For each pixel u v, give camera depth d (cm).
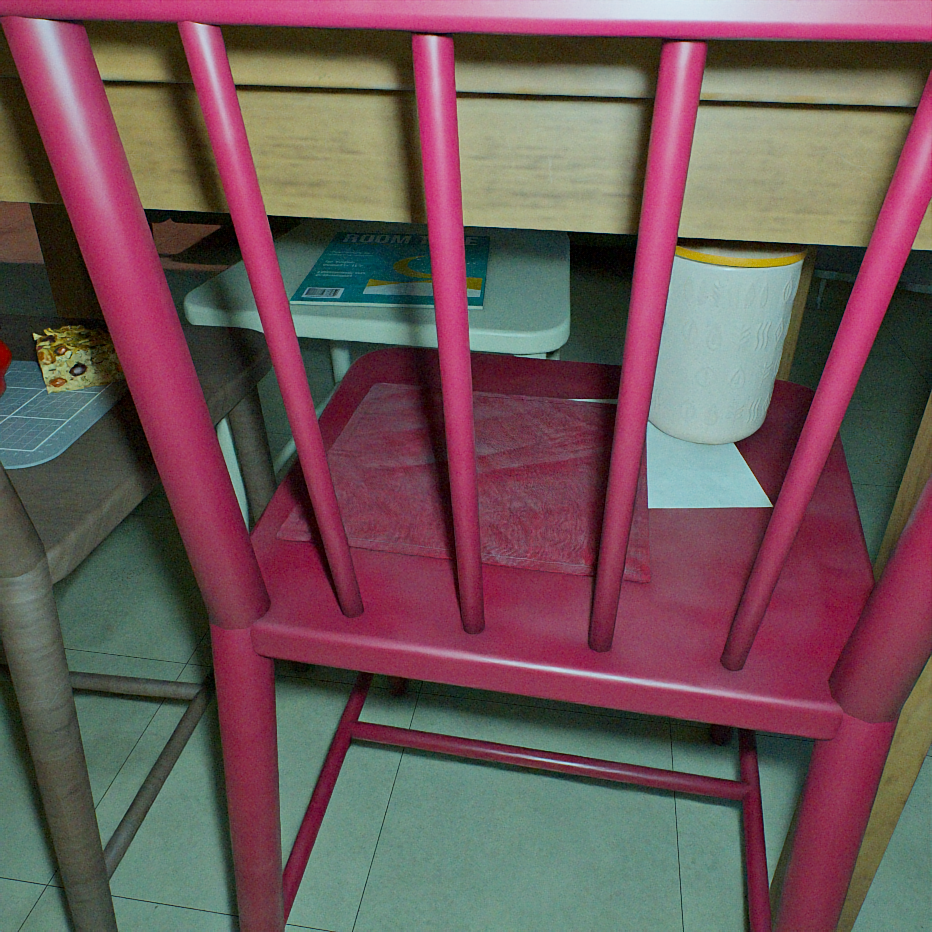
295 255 106.0
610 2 21.4
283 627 46.4
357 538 53.3
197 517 40.9
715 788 70.7
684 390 61.7
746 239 44.5
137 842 85.0
